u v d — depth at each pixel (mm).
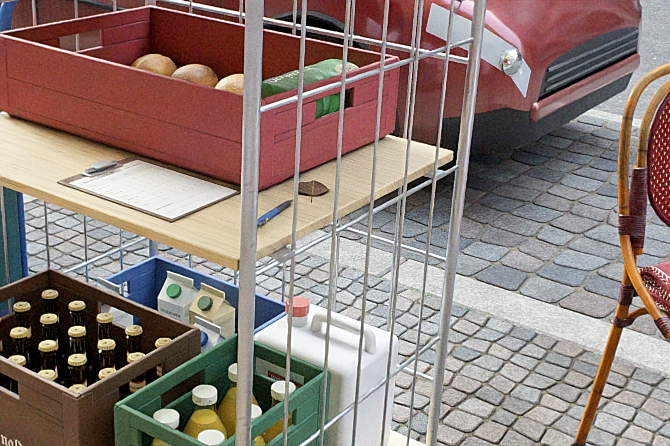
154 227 1427
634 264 2157
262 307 2180
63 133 1783
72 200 1503
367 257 1619
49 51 1730
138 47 2098
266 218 1458
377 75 1762
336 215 1500
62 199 1512
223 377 1847
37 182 1560
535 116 3667
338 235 2027
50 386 1668
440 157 1780
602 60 4154
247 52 1227
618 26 4220
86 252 2175
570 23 3850
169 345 1805
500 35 3527
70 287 2034
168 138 1631
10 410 1757
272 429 1753
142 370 1759
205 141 1588
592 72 4091
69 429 1671
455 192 1844
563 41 3775
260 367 1943
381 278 3264
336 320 1914
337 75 1665
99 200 1508
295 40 1917
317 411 1754
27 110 1808
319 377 1733
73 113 1742
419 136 3673
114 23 2025
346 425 1872
